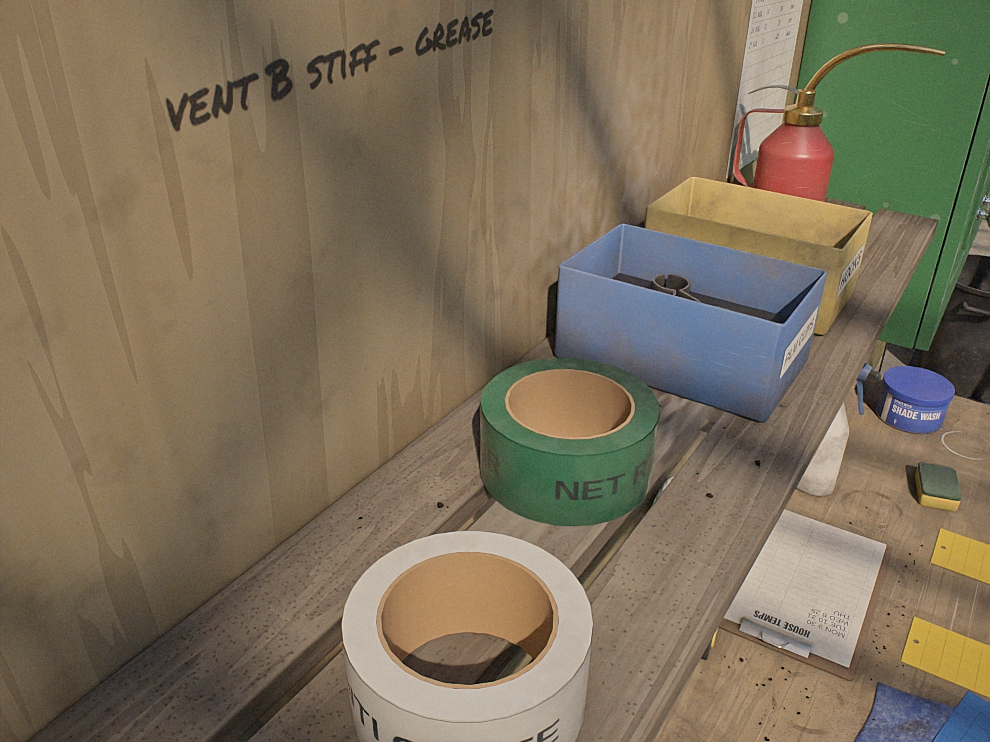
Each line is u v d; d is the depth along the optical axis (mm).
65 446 334
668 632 411
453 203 515
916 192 1070
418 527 476
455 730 311
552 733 331
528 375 522
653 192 782
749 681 1160
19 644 341
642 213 774
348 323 463
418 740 318
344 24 396
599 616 420
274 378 426
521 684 322
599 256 659
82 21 290
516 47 523
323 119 403
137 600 390
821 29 1052
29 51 278
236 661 393
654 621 417
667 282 668
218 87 346
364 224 450
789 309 630
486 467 496
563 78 583
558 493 466
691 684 1156
